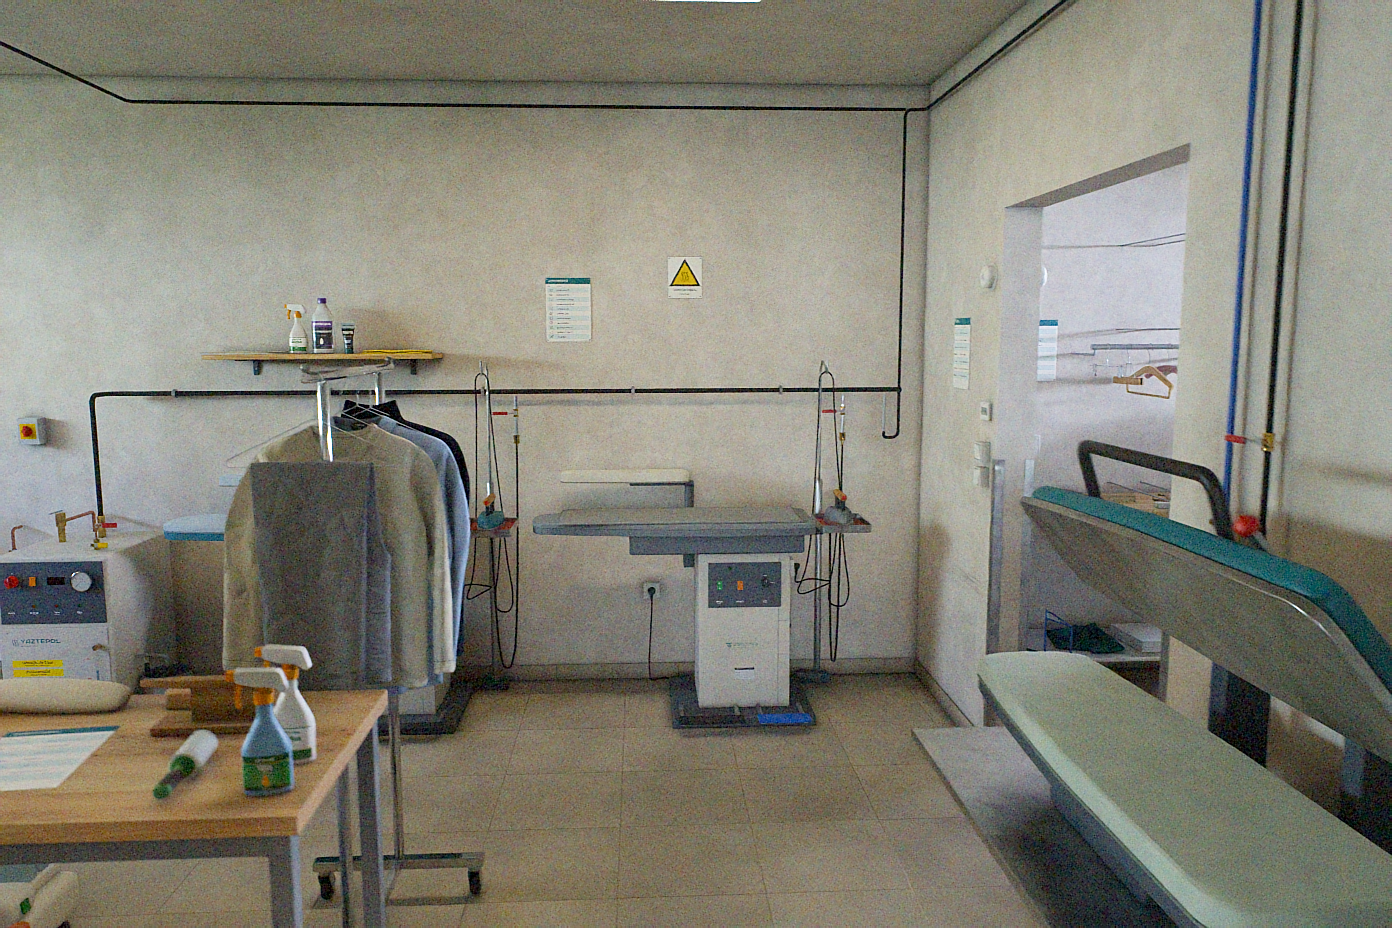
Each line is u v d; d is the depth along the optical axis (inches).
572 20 148.47
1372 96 75.28
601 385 191.73
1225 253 94.16
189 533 168.04
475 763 159.47
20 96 179.79
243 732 81.78
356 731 82.13
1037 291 152.42
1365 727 57.23
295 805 69.22
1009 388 154.05
